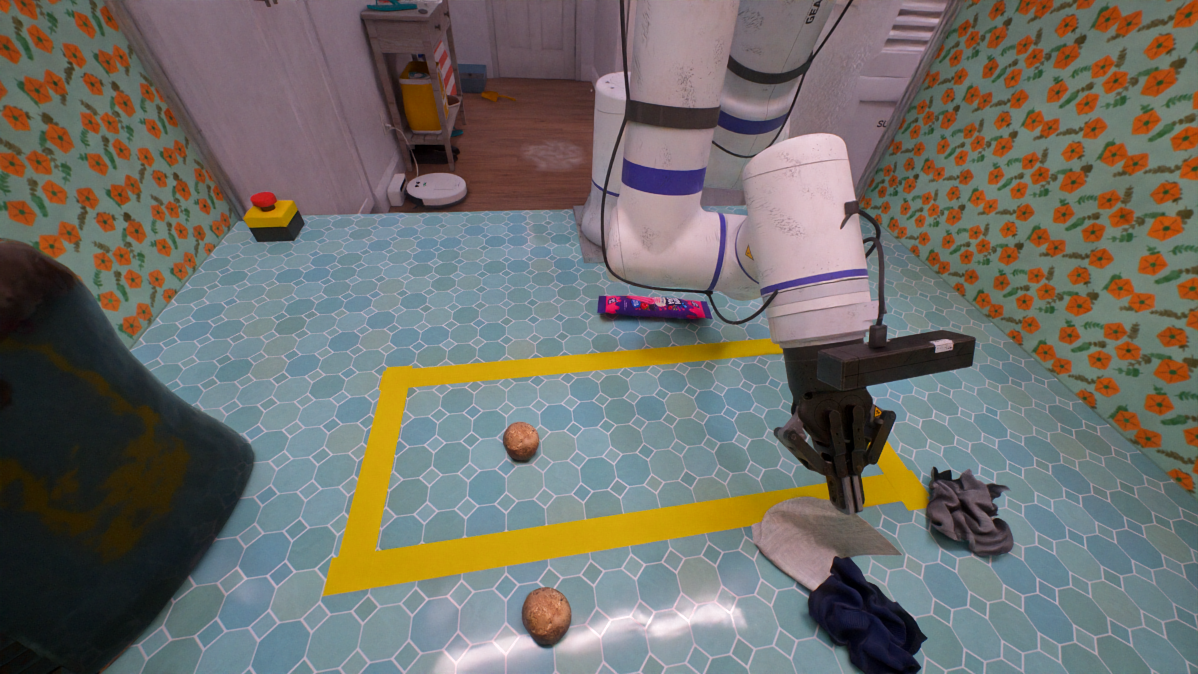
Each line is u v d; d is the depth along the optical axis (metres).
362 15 2.094
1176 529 0.541
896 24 1.089
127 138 0.658
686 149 0.446
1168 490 0.580
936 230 0.910
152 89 0.709
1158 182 0.585
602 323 0.743
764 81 0.606
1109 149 0.631
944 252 0.896
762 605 0.451
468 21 3.860
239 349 0.651
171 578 0.413
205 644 0.399
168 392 0.425
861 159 1.327
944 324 0.801
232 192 0.854
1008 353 0.755
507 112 3.539
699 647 0.422
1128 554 0.515
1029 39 0.720
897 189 0.999
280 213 0.826
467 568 0.458
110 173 0.627
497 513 0.502
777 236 0.409
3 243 0.300
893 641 0.418
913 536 0.514
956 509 0.528
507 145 3.061
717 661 0.415
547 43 4.066
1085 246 0.667
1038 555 0.507
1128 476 0.592
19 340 0.293
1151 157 0.590
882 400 0.660
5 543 0.301
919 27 1.099
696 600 0.451
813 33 0.555
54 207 0.550
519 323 0.730
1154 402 0.604
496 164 2.829
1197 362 0.562
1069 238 0.686
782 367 0.696
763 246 0.426
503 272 0.828
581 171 2.836
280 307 0.721
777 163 0.403
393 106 2.406
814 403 0.420
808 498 0.487
